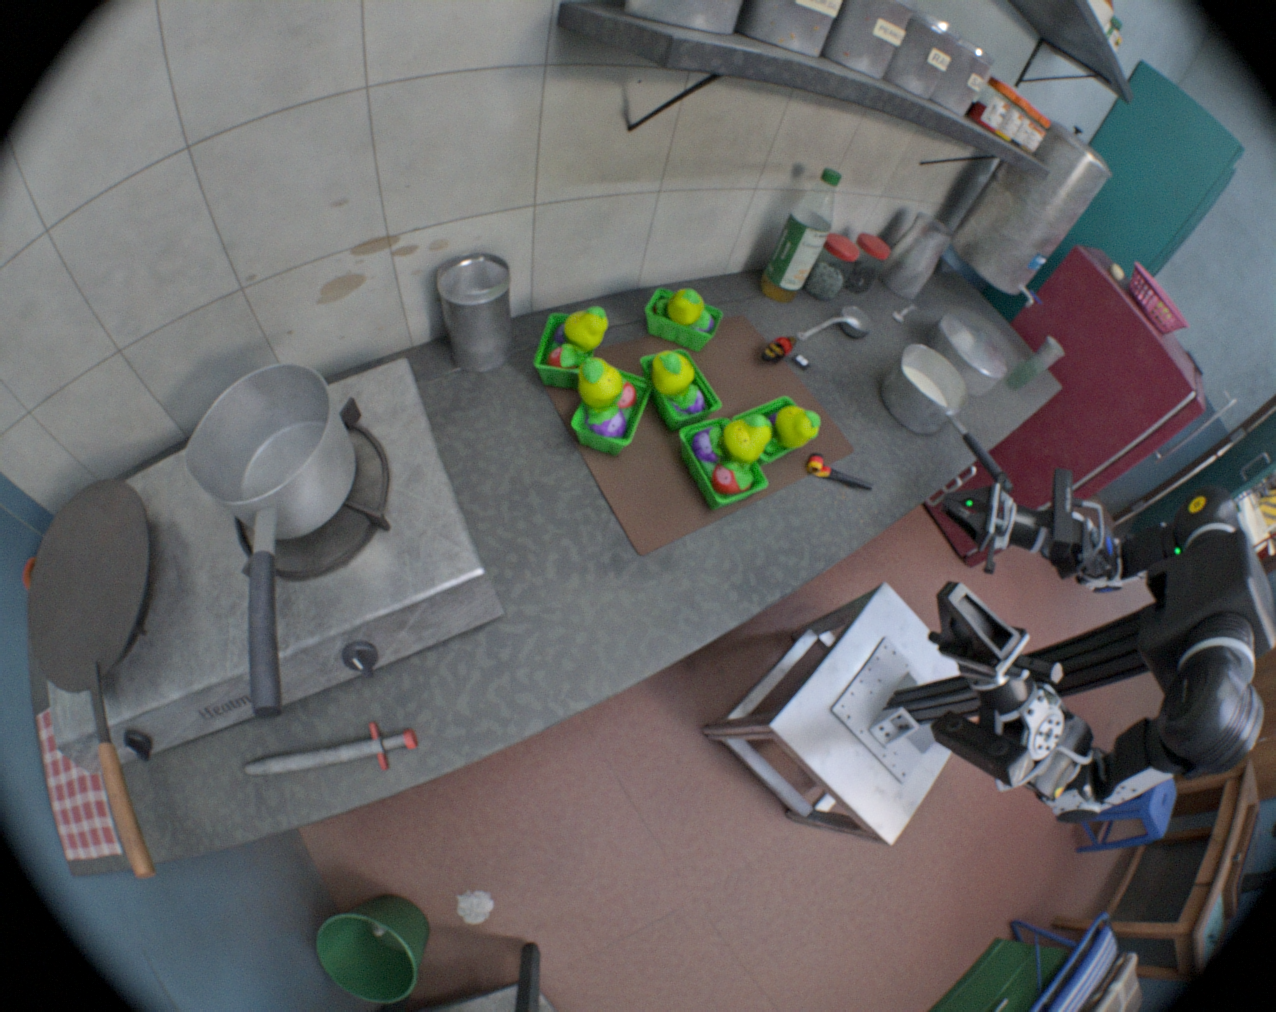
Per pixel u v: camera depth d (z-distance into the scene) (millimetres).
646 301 799
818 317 884
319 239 429
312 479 335
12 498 281
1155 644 306
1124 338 851
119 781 185
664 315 714
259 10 175
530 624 501
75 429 334
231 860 523
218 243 344
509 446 605
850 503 668
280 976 397
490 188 507
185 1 114
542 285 696
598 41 389
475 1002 599
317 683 386
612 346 721
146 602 317
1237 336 1074
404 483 462
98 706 214
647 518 588
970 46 382
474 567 436
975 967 832
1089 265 864
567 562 545
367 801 367
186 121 215
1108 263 984
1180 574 320
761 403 722
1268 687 785
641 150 560
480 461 586
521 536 549
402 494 456
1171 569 341
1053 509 457
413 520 445
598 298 780
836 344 851
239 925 411
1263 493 4310
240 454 374
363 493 446
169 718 291
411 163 421
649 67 446
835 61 384
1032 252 831
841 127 652
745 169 669
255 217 353
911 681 852
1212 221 967
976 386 862
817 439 710
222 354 453
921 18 337
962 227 953
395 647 420
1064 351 1041
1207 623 248
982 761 314
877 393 806
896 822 744
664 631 527
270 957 417
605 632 513
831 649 930
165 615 324
